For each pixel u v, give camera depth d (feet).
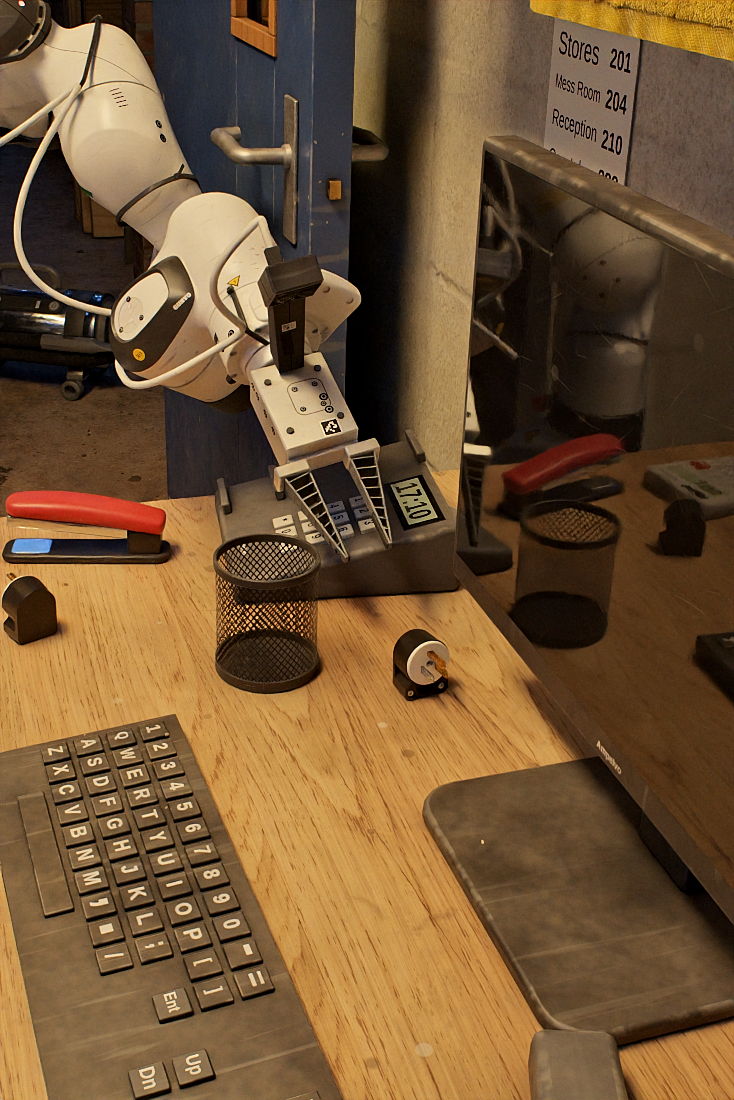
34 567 4.010
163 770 3.049
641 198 2.425
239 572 3.569
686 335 2.227
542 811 3.004
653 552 2.414
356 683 3.517
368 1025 2.494
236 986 2.493
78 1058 2.354
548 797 3.050
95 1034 2.400
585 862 2.856
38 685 3.456
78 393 11.658
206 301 3.944
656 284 2.298
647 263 2.318
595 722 2.718
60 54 4.442
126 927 2.633
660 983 2.553
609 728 2.657
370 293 5.628
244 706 3.406
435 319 4.959
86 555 4.033
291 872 2.862
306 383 3.791
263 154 4.672
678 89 3.252
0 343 11.476
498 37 4.173
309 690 3.480
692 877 2.762
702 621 2.282
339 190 4.574
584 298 2.552
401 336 5.328
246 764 3.192
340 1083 2.373
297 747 3.259
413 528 3.903
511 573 3.031
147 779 3.022
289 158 4.692
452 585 3.948
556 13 1.556
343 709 3.409
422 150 4.888
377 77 5.248
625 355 2.428
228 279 3.896
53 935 2.618
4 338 11.439
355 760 3.221
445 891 2.826
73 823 2.907
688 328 2.218
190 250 3.990
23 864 2.799
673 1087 2.387
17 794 3.001
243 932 2.601
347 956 2.649
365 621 3.799
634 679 2.536
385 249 5.389
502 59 4.164
